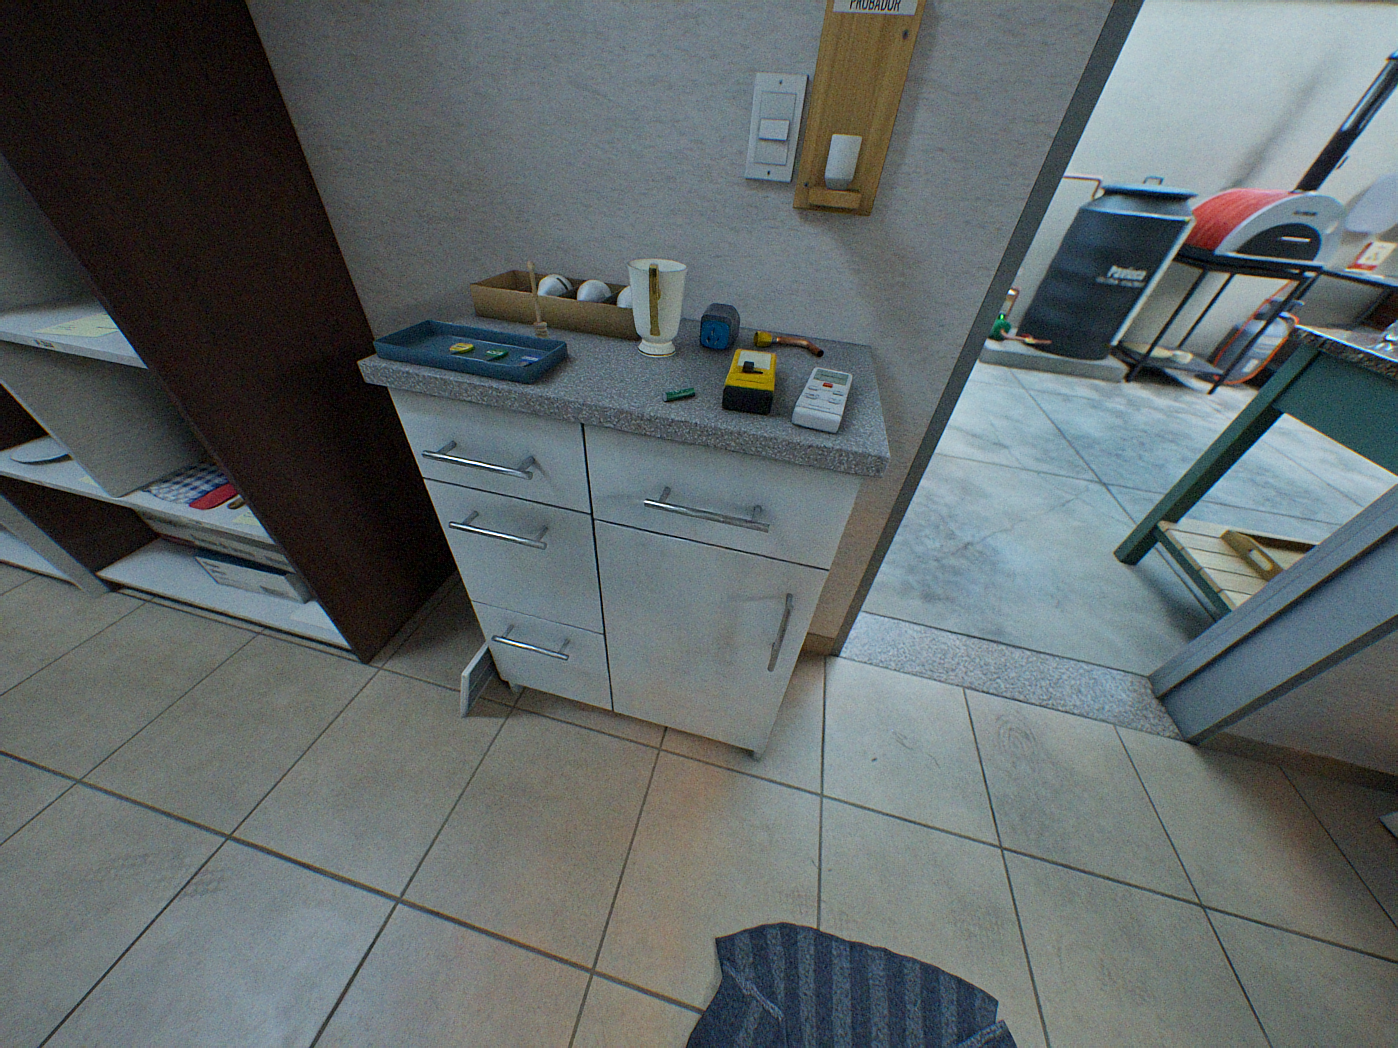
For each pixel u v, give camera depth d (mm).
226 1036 719
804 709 1214
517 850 932
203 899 841
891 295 751
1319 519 2129
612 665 949
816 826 1003
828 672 1307
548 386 581
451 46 690
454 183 807
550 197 784
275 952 795
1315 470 2518
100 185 611
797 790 1059
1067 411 2916
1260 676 1077
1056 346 3407
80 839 896
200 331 743
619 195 757
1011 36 554
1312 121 2885
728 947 837
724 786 1053
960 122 609
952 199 659
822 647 1334
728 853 953
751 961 825
